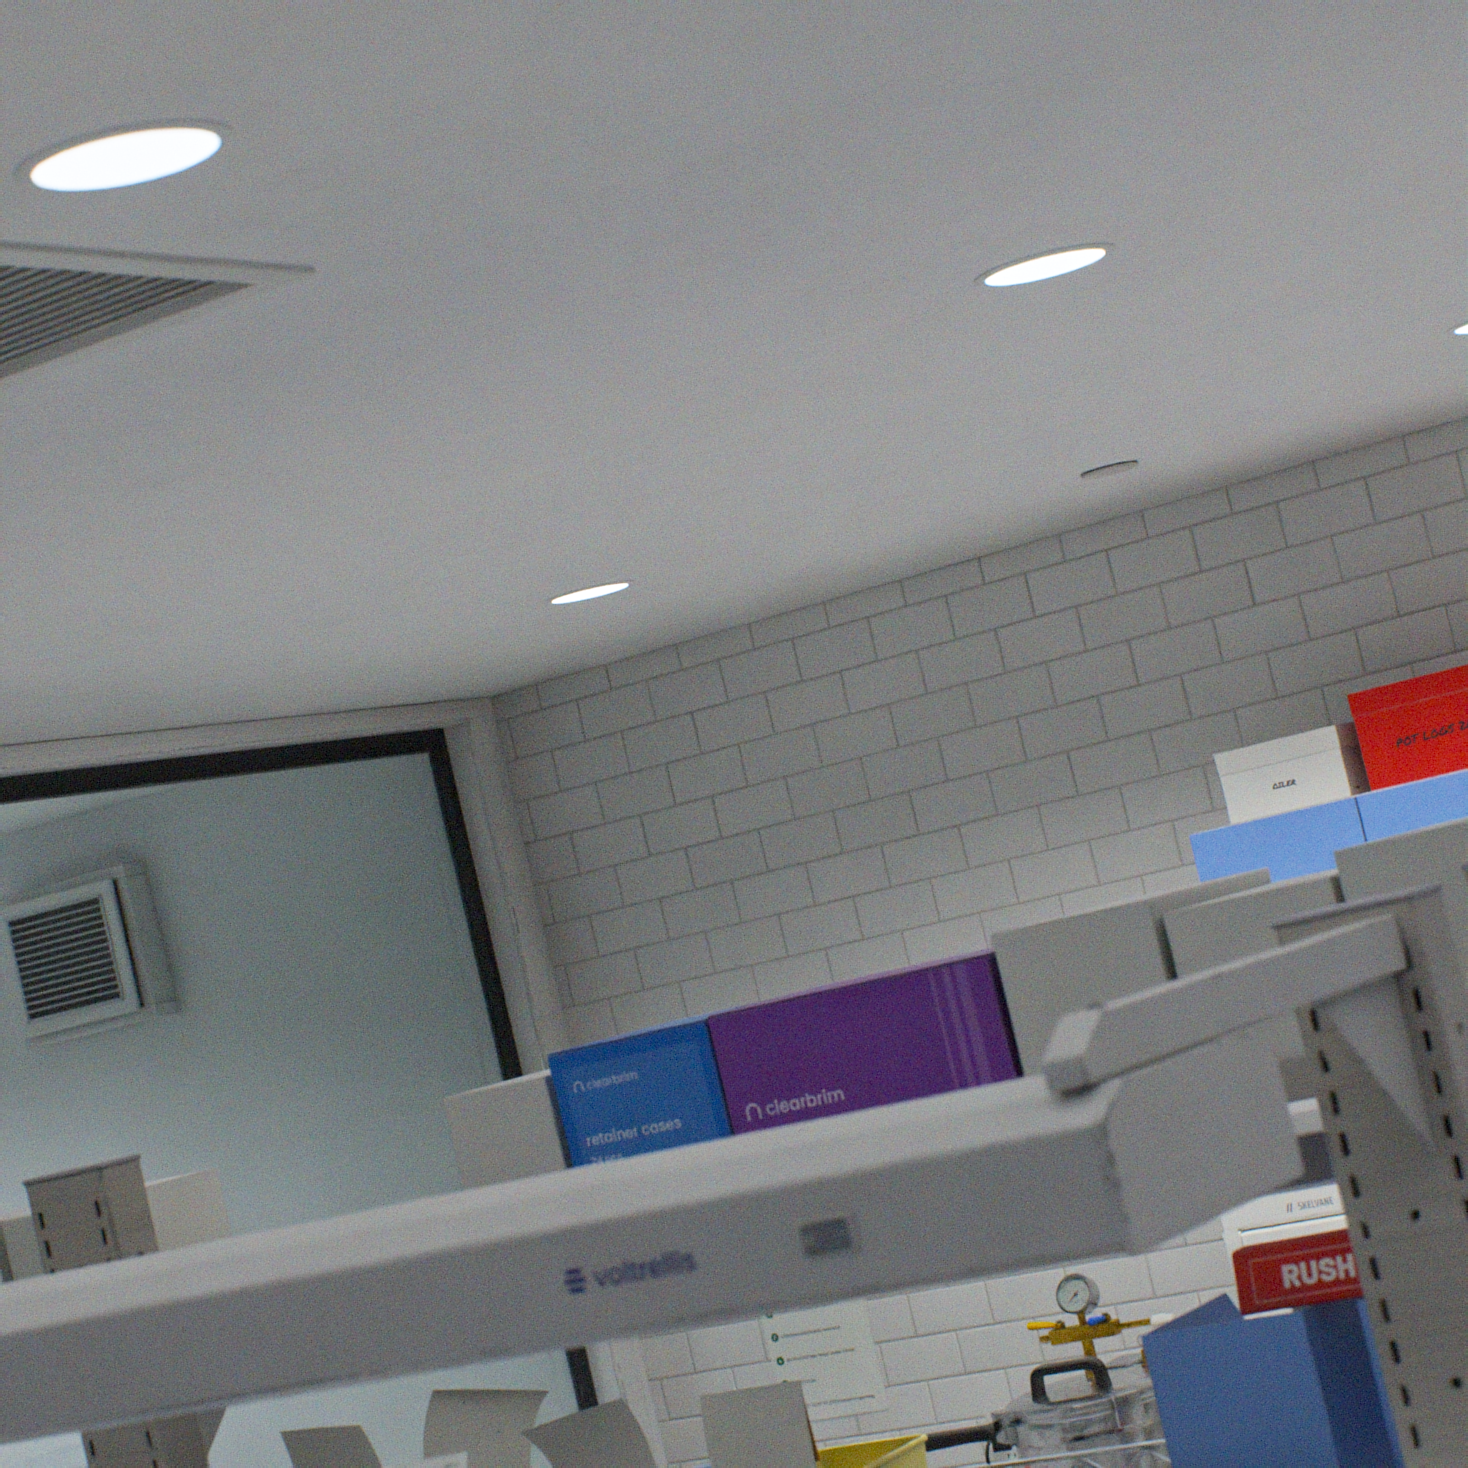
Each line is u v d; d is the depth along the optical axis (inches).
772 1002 109.75
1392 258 143.30
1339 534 218.74
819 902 238.76
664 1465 247.65
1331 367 174.42
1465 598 215.02
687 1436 246.92
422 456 135.96
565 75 83.88
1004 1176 66.39
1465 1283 81.62
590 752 246.98
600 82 85.31
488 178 92.55
